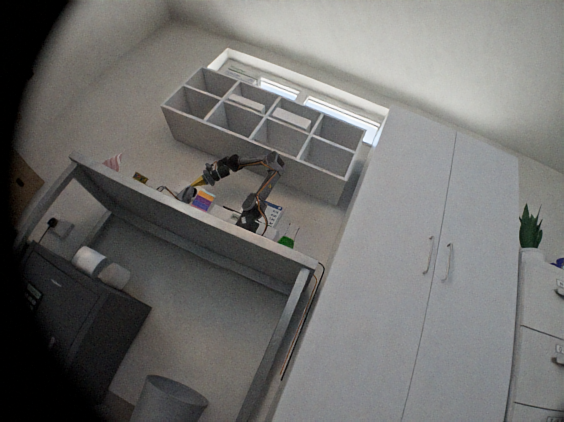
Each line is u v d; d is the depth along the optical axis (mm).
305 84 2332
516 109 1993
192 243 1415
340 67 2249
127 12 1907
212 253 1410
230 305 1361
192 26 2358
